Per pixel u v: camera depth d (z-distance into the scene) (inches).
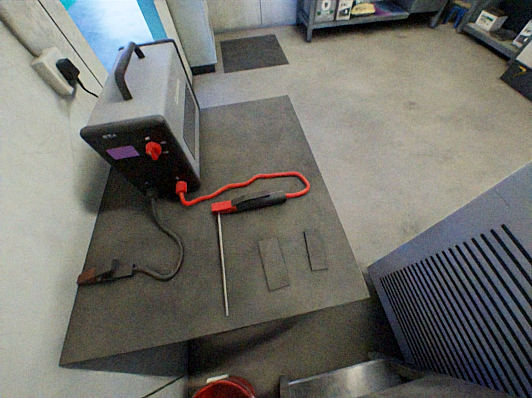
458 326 22.69
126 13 145.76
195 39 82.39
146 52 22.09
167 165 19.60
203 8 74.89
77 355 16.07
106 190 24.75
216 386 35.86
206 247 20.46
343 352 38.63
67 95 22.69
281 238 20.62
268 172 25.10
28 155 17.41
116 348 16.26
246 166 25.75
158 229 21.72
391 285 34.99
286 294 17.90
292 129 28.95
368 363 31.59
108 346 16.35
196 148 25.18
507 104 74.88
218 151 27.32
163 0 68.38
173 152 18.41
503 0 96.69
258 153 26.82
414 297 29.44
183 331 16.74
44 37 20.83
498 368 18.71
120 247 20.83
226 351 39.58
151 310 17.66
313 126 72.37
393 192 56.80
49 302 16.87
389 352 38.22
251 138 28.35
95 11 152.80
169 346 33.73
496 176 58.03
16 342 14.04
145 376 26.56
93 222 23.25
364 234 50.83
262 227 21.34
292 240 20.46
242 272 19.05
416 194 56.12
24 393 13.80
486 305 19.12
